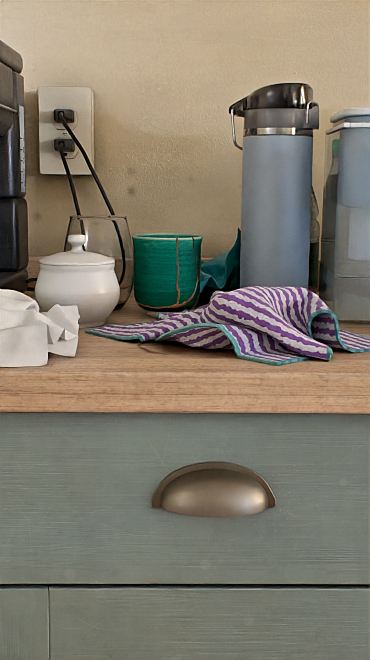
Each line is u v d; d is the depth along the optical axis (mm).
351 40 1170
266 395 677
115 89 1175
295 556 724
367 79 1179
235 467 707
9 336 694
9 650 734
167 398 676
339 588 731
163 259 913
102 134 1185
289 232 947
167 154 1191
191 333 750
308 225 965
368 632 737
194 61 1170
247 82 1177
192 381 674
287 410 679
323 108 1185
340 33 1168
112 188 1198
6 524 714
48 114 1144
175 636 735
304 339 722
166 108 1180
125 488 711
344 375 676
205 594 728
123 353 744
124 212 1204
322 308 751
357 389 677
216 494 688
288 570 726
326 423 704
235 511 688
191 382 674
